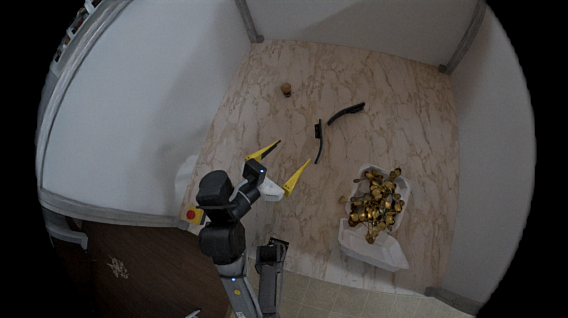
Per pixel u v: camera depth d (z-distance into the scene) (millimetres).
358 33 909
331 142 847
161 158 696
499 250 306
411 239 659
